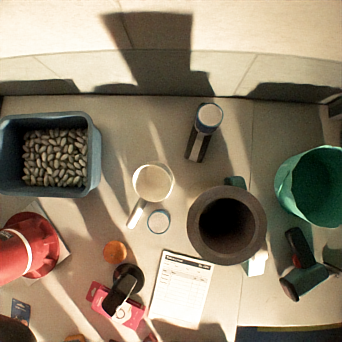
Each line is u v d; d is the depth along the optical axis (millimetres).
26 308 645
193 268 597
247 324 578
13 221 633
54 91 637
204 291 592
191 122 610
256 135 591
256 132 591
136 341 608
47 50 404
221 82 516
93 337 621
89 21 318
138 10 291
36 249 570
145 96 625
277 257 576
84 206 634
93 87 597
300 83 473
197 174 604
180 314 596
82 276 629
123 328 613
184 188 607
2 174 562
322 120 573
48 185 640
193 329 592
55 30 339
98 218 629
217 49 378
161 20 311
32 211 638
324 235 564
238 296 583
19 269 506
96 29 338
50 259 610
